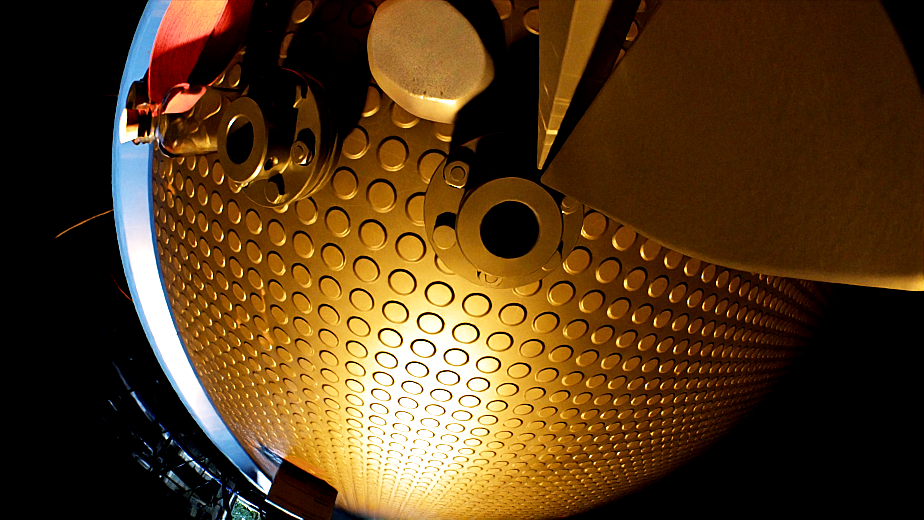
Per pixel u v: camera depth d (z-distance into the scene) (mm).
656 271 168
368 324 165
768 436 423
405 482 255
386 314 163
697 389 228
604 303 172
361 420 201
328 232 144
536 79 128
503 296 164
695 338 196
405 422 202
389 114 128
